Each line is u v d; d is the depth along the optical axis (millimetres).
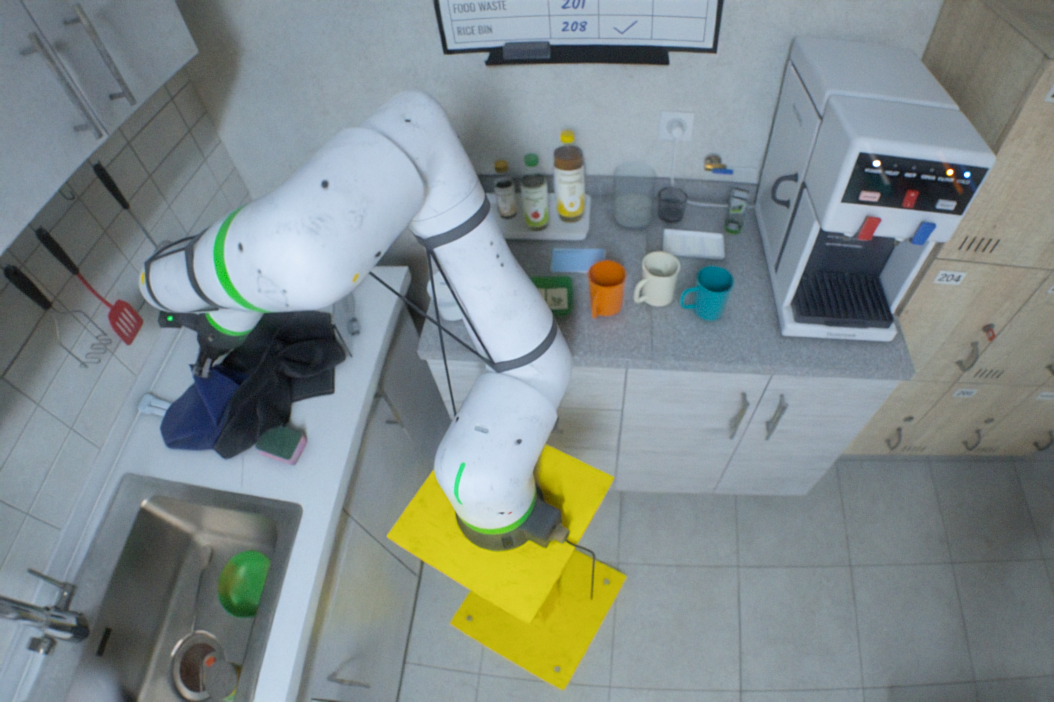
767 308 1196
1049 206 852
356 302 1294
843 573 1618
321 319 1256
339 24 1114
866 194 812
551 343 797
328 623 1035
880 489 1771
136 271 1137
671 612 1613
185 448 1074
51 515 907
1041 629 1406
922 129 760
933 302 1117
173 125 1200
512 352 770
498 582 862
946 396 1415
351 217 472
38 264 871
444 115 578
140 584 985
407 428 1514
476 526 824
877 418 1550
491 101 1268
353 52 1174
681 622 1591
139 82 750
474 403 778
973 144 734
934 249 1015
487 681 1528
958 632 1449
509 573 870
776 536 1721
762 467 1539
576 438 1489
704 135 1279
